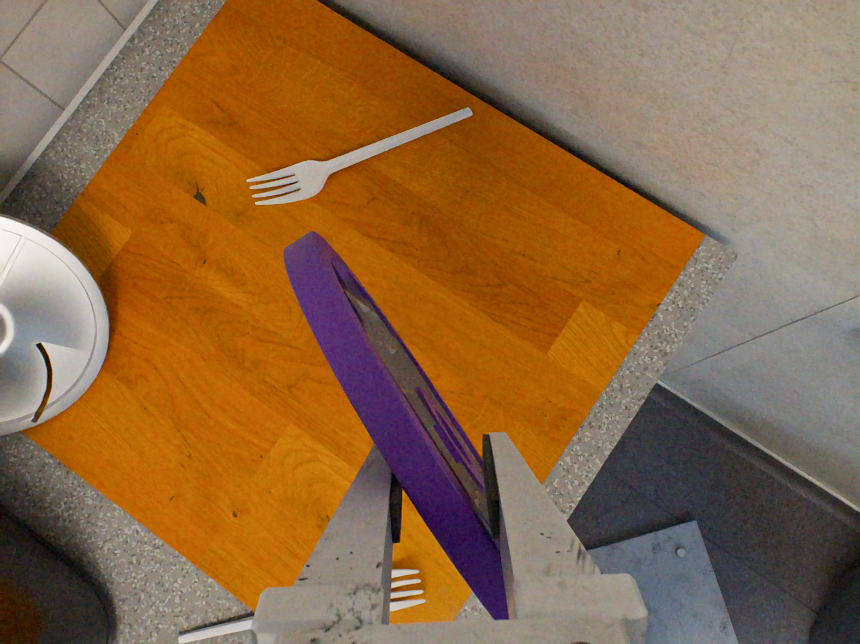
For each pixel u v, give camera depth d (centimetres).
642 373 64.6
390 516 18.6
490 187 68.3
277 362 67.2
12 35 63.1
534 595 14.2
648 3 46.2
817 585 144.8
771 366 94.7
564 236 67.0
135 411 67.5
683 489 149.7
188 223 70.1
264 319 67.9
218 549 64.8
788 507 147.6
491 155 68.8
